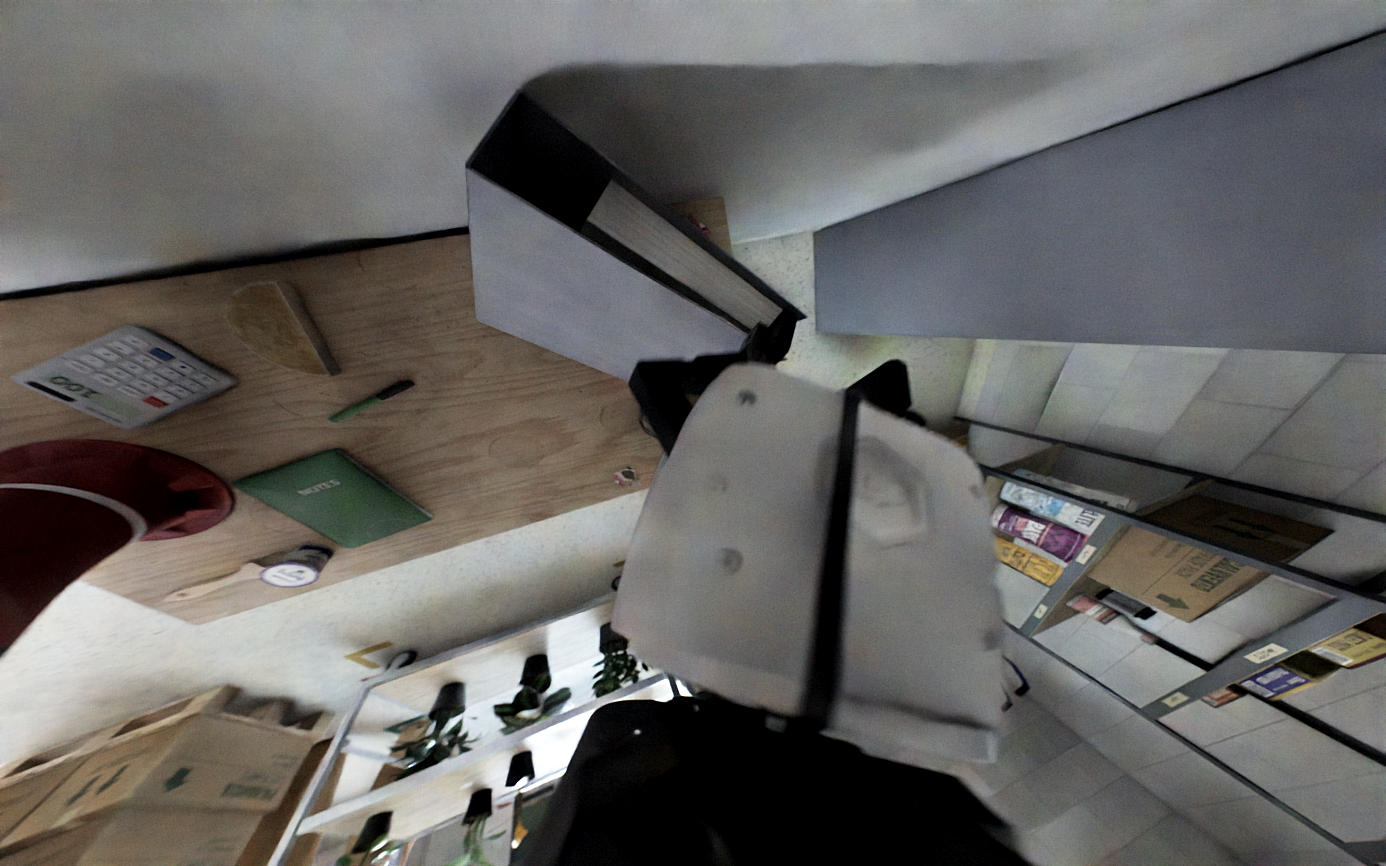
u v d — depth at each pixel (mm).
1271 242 506
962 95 346
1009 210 746
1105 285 671
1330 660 1042
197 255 361
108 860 1092
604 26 175
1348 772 1338
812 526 75
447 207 367
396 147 242
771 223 915
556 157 245
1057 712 2468
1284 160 472
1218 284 561
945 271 915
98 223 262
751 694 53
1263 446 1170
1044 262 734
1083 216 656
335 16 143
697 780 53
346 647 1604
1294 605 1268
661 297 284
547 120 220
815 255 1289
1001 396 1838
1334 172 448
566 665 1920
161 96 164
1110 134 587
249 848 1475
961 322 937
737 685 54
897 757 2457
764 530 71
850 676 61
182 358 412
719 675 56
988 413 1940
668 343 377
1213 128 506
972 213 806
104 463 434
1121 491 1568
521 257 278
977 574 87
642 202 263
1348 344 490
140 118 174
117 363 395
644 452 707
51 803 1195
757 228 953
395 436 543
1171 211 569
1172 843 1920
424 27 156
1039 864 1937
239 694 1557
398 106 202
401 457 563
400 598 1551
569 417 616
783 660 59
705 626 59
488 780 1339
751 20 190
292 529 570
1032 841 2014
